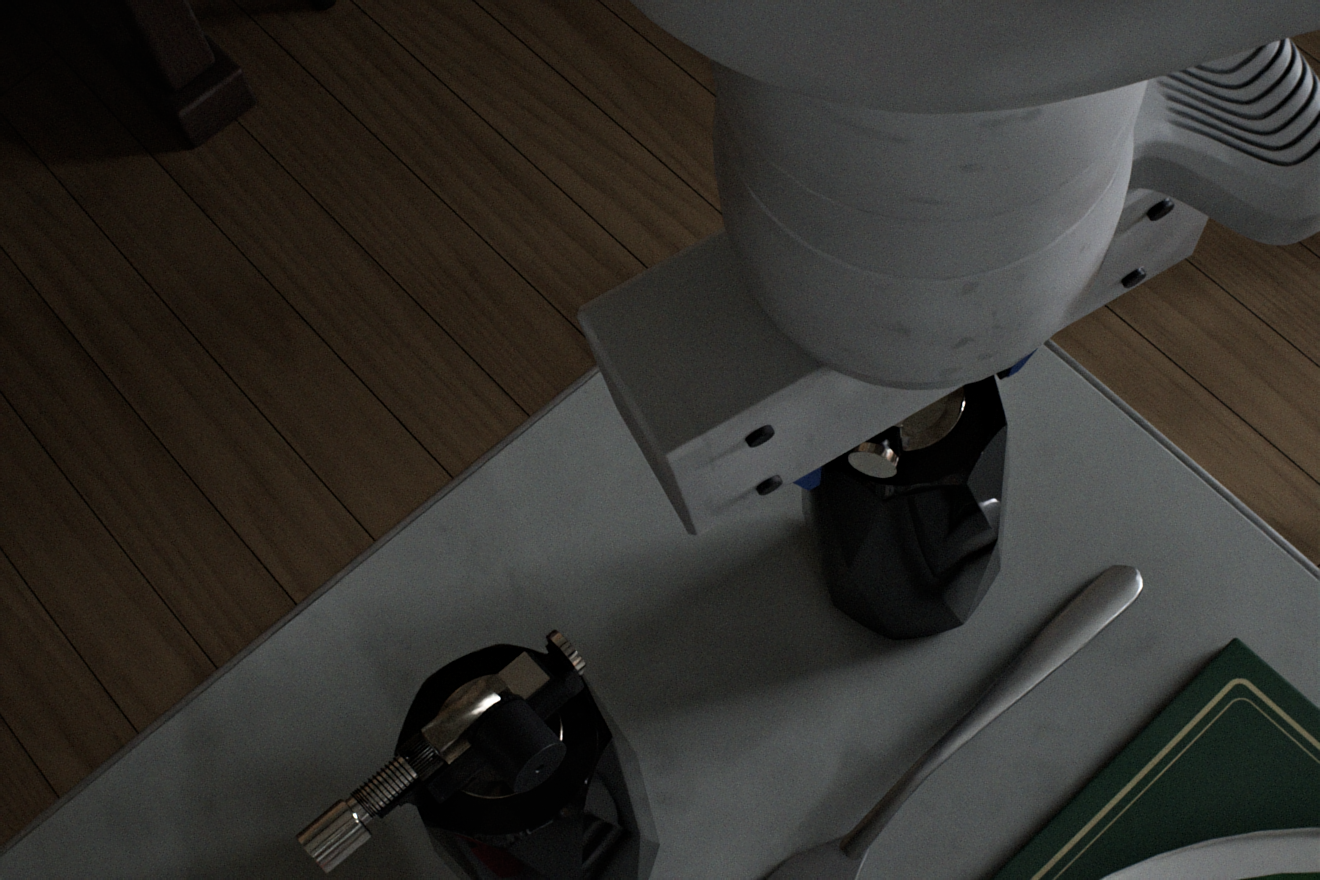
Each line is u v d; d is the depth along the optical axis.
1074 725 0.589
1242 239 1.524
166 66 1.636
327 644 0.633
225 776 0.616
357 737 0.617
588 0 1.722
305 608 0.642
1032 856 0.567
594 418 0.660
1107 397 0.641
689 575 0.629
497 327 1.571
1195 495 0.619
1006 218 0.301
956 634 0.608
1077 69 0.198
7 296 1.652
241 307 1.613
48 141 1.728
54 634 1.491
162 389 1.585
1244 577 0.604
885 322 0.343
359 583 0.642
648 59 1.681
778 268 0.346
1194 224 0.436
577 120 1.660
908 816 0.582
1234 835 0.539
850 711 0.600
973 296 0.332
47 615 1.500
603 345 0.395
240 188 1.672
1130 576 0.606
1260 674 0.583
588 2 1.721
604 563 0.635
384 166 1.663
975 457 0.524
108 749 1.440
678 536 0.636
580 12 1.716
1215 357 1.478
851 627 0.613
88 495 1.547
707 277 0.396
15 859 0.611
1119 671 0.595
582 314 0.397
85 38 1.782
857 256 0.320
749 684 0.609
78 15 1.739
